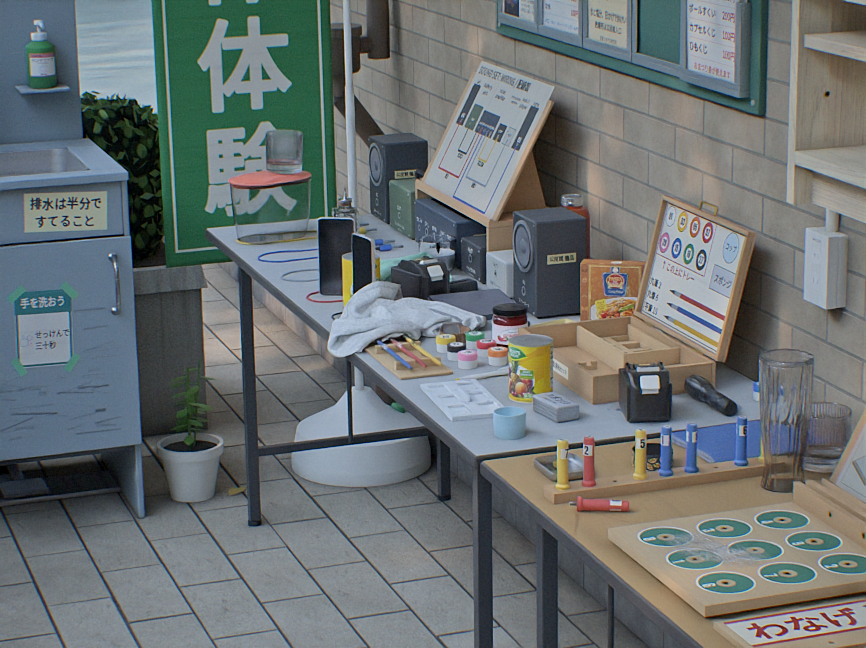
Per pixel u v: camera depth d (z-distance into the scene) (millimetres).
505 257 4295
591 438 3122
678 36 3885
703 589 2734
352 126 5232
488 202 4411
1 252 4812
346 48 5183
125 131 5568
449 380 3736
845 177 2963
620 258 4267
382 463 5300
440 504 5168
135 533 5006
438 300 4188
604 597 4521
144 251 5660
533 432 3444
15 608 4575
